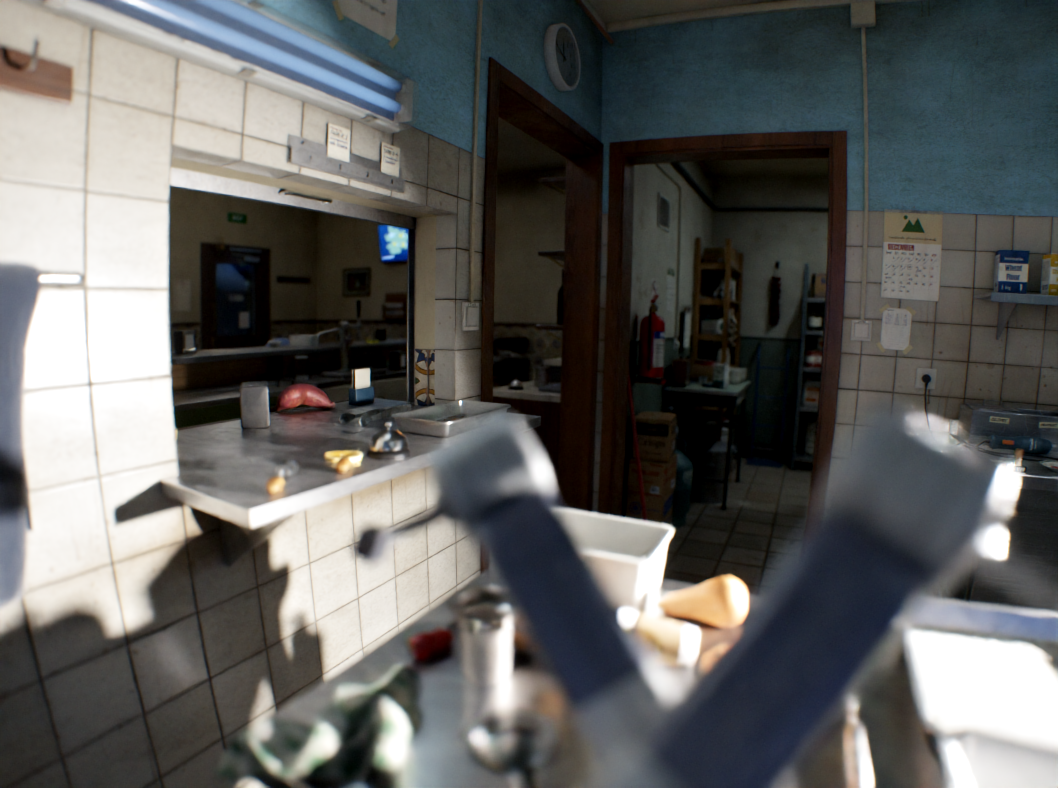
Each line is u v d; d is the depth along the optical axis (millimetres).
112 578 822
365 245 7543
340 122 1207
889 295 2185
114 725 812
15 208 652
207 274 6373
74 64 690
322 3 1099
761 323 5493
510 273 6635
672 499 3526
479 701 583
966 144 1971
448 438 1327
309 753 441
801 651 203
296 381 3419
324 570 1287
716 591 732
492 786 458
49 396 722
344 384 3536
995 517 199
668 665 656
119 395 827
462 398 1774
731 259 4858
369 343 4413
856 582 207
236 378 3391
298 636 1216
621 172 2628
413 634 714
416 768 475
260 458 1081
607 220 2690
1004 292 1863
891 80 2061
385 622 1501
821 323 4961
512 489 366
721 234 5557
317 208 1377
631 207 2750
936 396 2147
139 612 866
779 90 2270
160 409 898
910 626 701
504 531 348
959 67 1936
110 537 819
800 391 4989
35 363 700
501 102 1939
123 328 824
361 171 1269
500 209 6596
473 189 1704
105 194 768
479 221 1771
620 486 2934
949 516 198
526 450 367
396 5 1306
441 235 1692
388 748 456
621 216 2654
